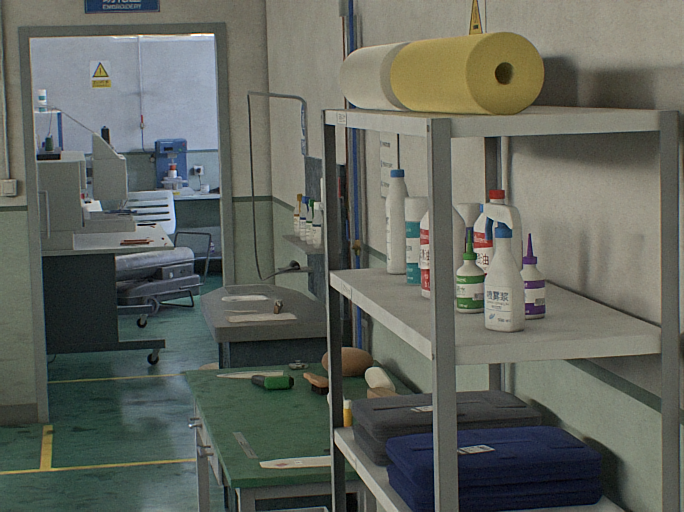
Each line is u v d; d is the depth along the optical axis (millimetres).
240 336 5979
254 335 5988
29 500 6972
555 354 2779
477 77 2776
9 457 7801
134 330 11764
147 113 15054
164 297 12580
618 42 3123
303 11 7231
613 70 3159
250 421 4745
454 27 4435
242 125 8619
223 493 6998
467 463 3129
